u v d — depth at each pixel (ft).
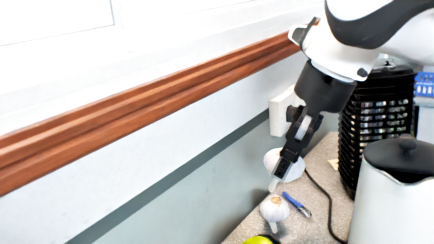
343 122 2.727
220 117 2.332
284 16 2.900
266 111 2.823
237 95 2.464
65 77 1.447
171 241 2.078
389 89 2.443
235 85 2.431
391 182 1.654
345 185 2.808
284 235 2.434
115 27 1.825
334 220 2.532
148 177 1.873
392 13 1.063
